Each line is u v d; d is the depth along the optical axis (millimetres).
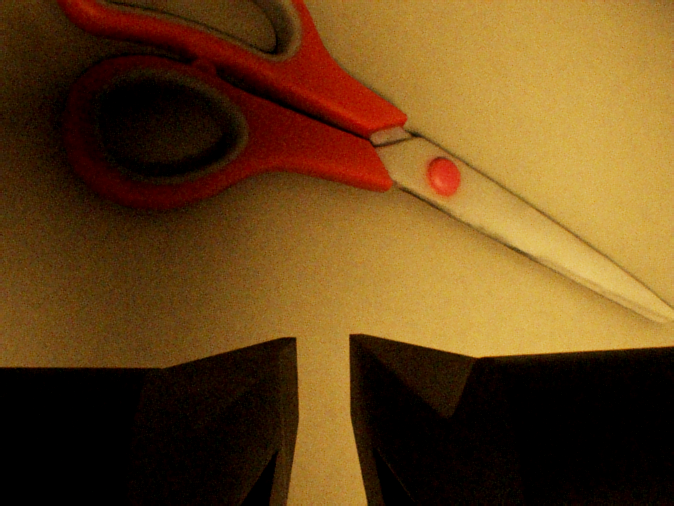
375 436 123
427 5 369
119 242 307
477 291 357
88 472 67
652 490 66
